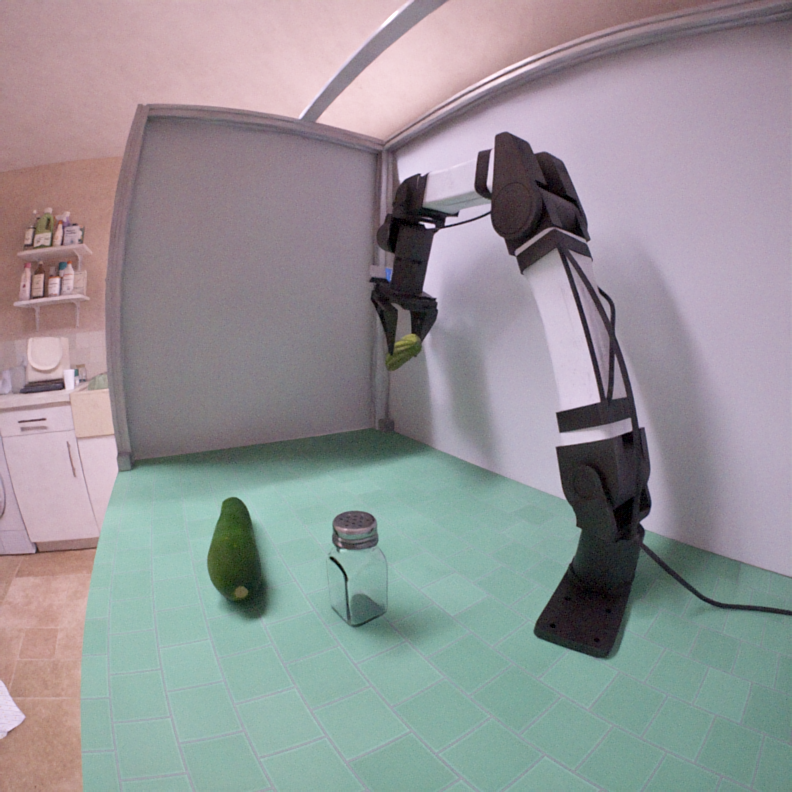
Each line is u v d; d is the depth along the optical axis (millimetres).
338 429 826
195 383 625
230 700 164
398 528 421
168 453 608
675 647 188
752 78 155
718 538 295
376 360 829
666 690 149
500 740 146
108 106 986
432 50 1057
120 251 474
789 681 93
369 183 764
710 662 156
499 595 296
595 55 313
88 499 1360
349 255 771
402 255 541
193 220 565
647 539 358
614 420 261
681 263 320
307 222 700
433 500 498
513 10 741
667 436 359
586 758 117
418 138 673
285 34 891
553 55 349
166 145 490
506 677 200
